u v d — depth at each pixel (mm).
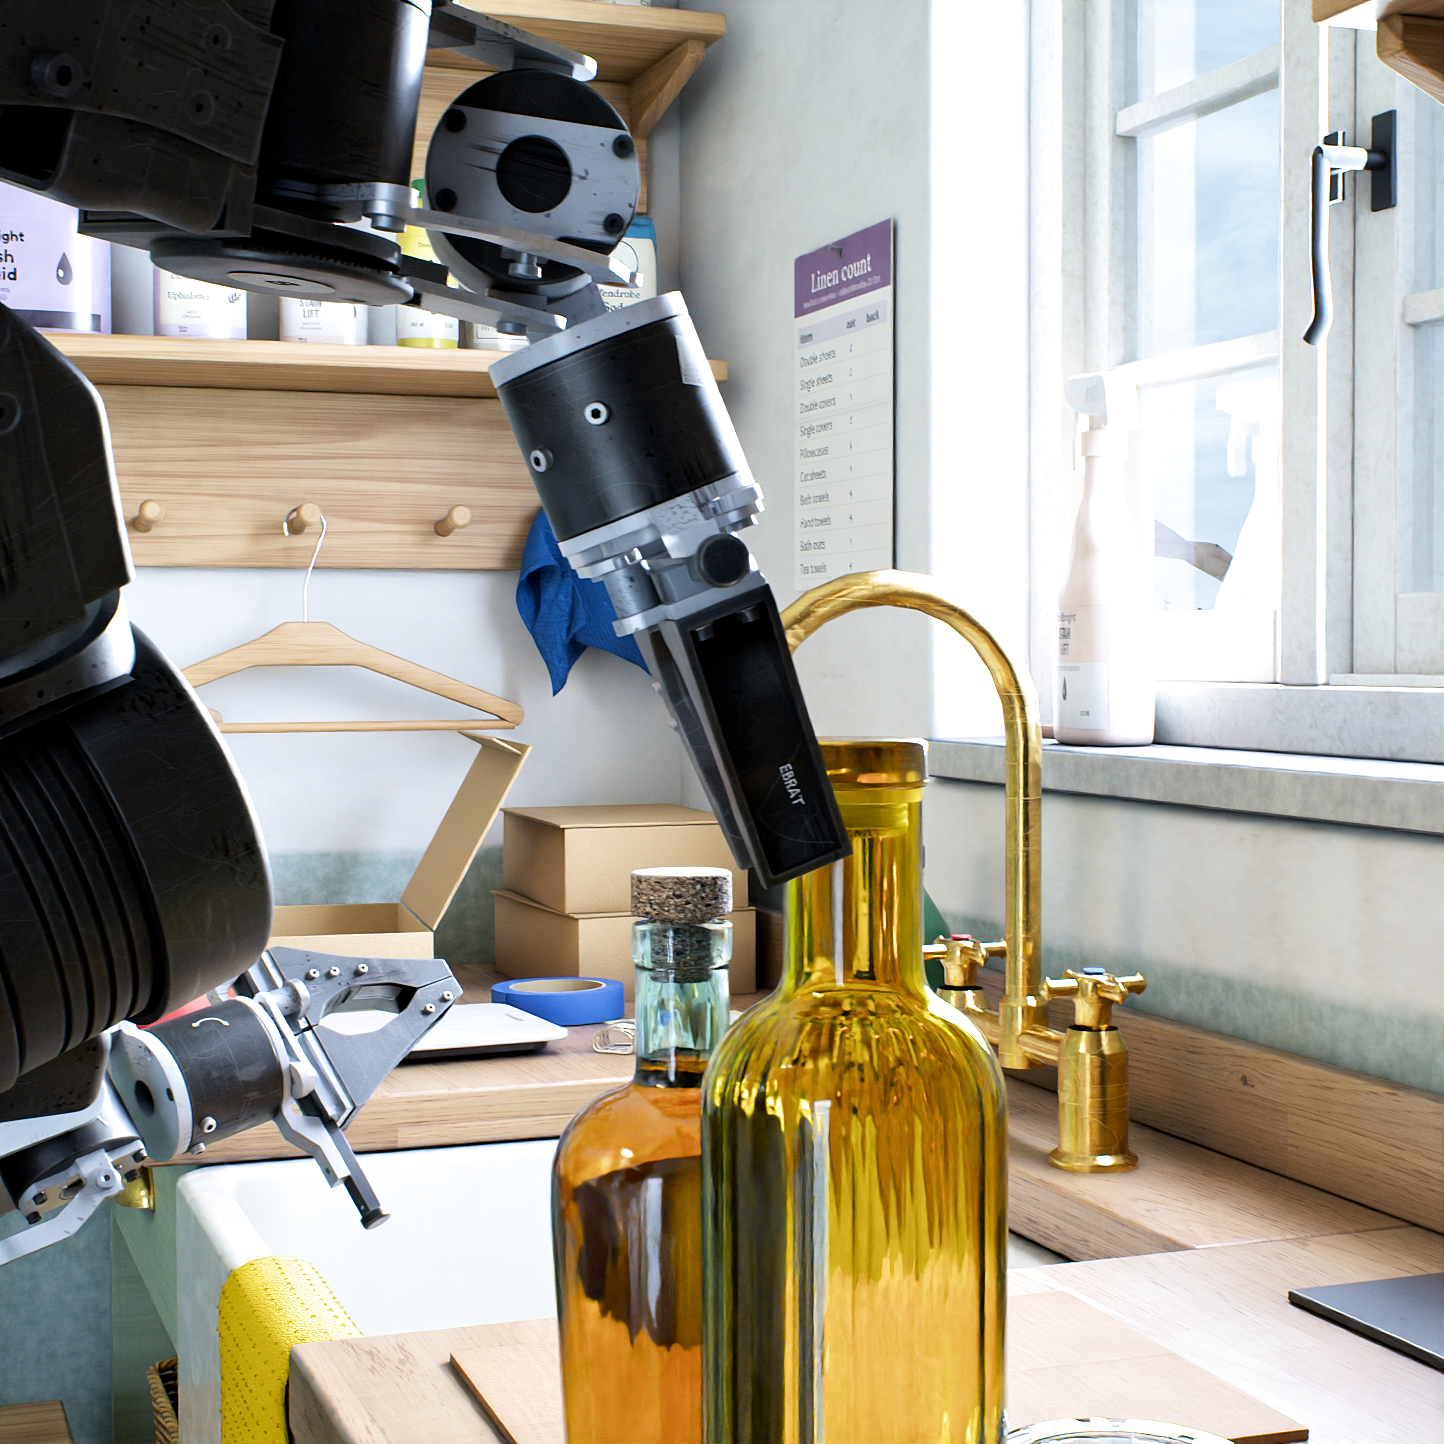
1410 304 1463
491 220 607
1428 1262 1183
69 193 493
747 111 2218
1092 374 1685
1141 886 1557
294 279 563
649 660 687
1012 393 1872
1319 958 1369
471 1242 1649
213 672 2187
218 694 2256
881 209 1933
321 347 2059
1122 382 1664
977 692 1869
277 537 2252
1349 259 1511
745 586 590
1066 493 1841
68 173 489
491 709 2281
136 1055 989
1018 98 1866
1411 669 1459
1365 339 1498
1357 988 1334
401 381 2184
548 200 613
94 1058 678
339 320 2176
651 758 2409
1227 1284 1143
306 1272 1291
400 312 2164
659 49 2232
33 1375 2215
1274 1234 1240
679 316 627
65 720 547
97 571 537
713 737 606
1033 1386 973
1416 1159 1255
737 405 2254
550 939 2118
